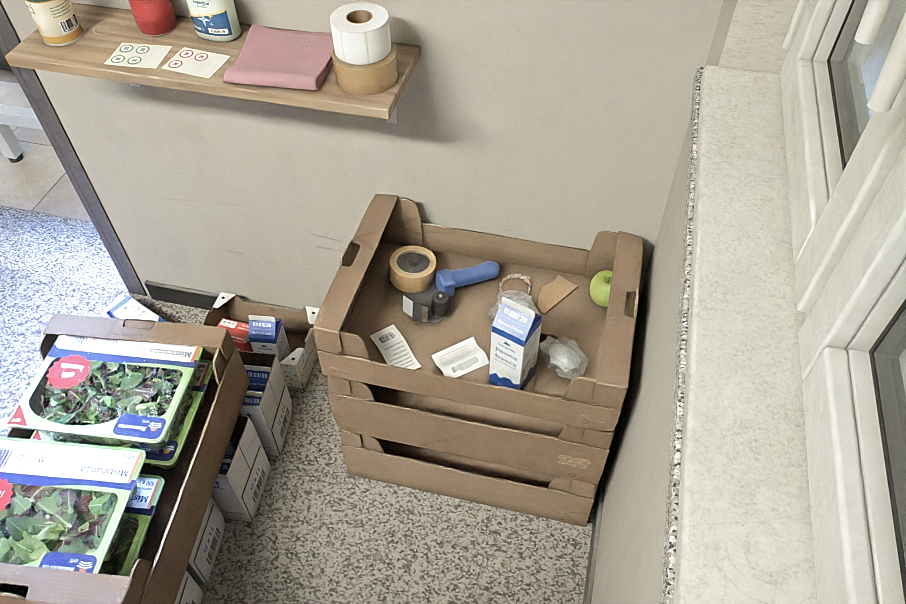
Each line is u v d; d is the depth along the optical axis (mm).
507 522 1779
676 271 1162
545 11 1273
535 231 1668
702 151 979
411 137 1551
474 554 1730
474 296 1658
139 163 1819
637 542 1051
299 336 2148
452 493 1799
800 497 662
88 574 1256
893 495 550
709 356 763
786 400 727
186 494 1443
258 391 1799
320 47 1352
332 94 1279
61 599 1229
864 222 606
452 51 1375
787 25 1043
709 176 945
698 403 726
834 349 643
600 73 1335
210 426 1534
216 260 2042
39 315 2214
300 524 1782
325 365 1498
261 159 1707
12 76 3042
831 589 540
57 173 2639
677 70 1295
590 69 1334
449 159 1571
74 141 1816
